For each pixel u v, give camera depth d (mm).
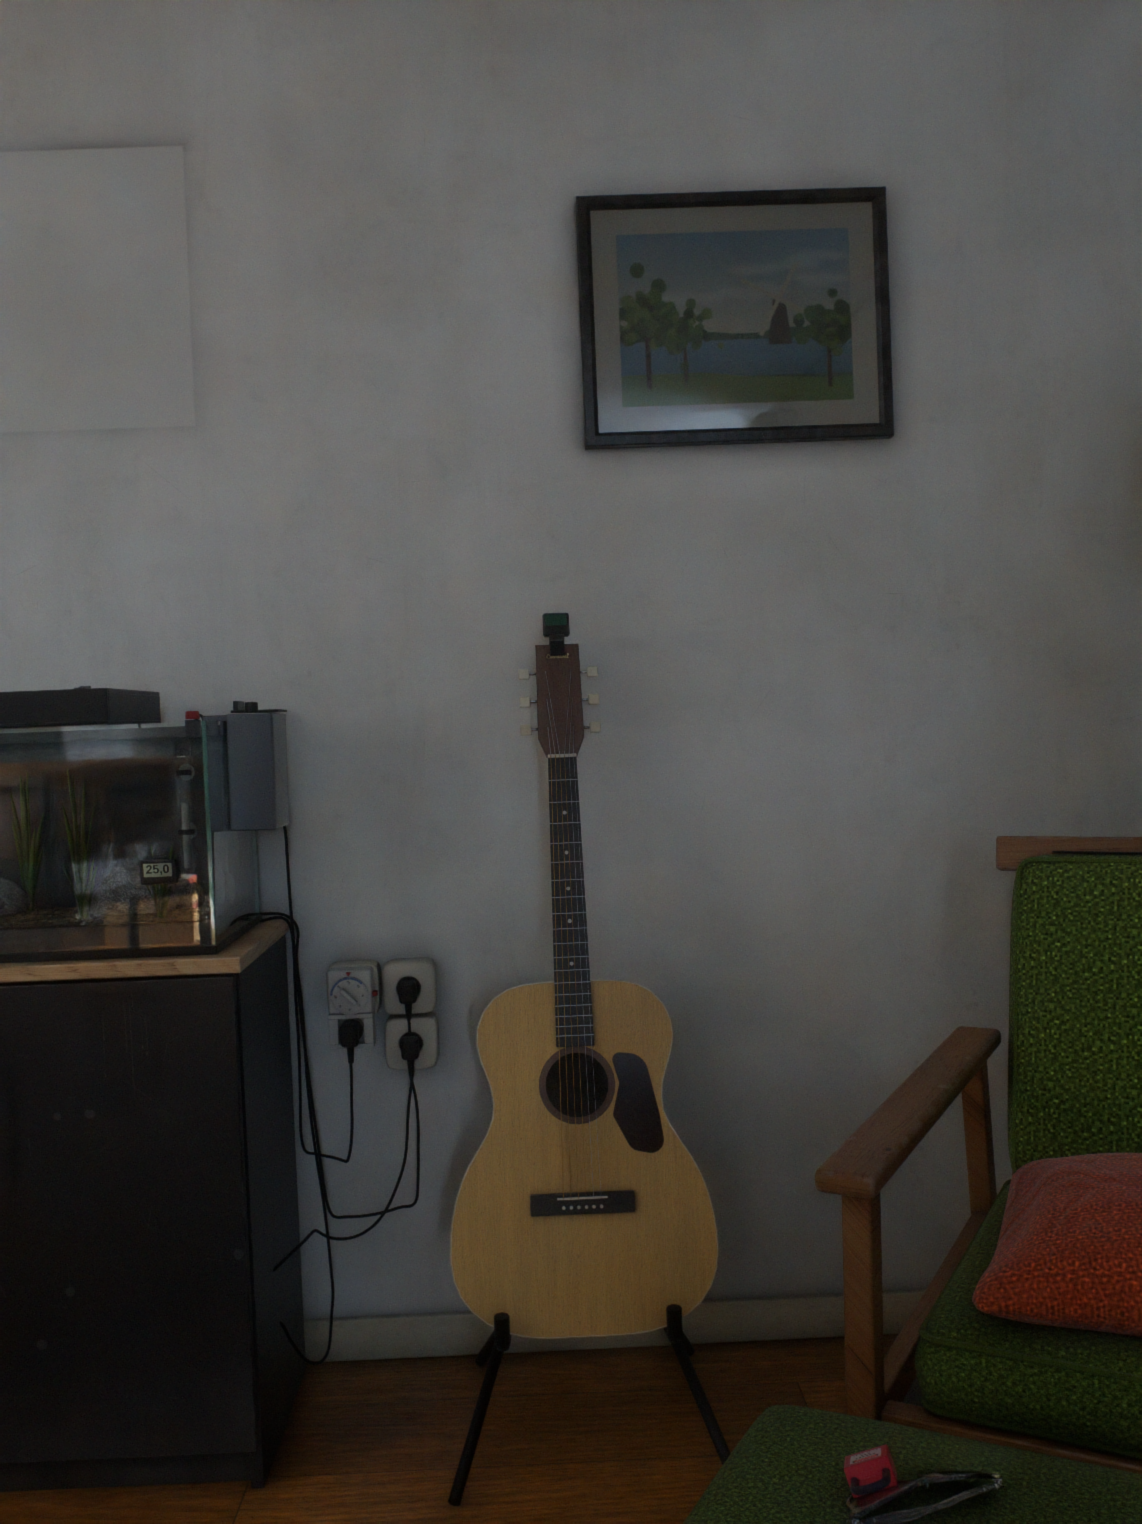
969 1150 1891
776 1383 2053
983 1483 1135
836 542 2171
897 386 2166
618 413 2140
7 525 2144
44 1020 1779
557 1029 1949
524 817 2174
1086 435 2174
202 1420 1799
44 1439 1795
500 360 2152
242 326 2142
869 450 2168
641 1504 1750
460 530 2158
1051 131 2159
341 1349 2177
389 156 2139
